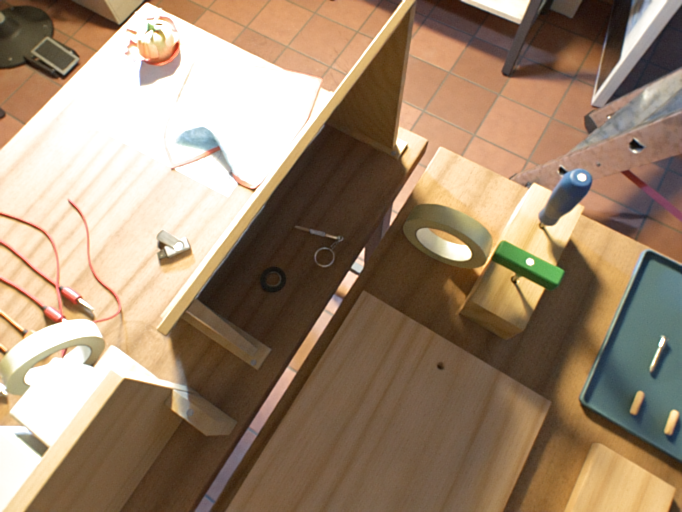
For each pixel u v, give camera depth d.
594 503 0.541
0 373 0.554
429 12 1.965
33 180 0.761
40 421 0.440
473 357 0.607
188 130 0.755
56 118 0.804
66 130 0.794
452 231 0.578
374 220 0.704
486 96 1.796
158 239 0.709
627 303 0.638
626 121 1.390
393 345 0.618
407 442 0.575
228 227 0.690
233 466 1.370
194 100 0.799
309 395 0.601
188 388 0.606
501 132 1.735
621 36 1.641
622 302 0.630
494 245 0.680
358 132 0.757
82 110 0.807
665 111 1.117
